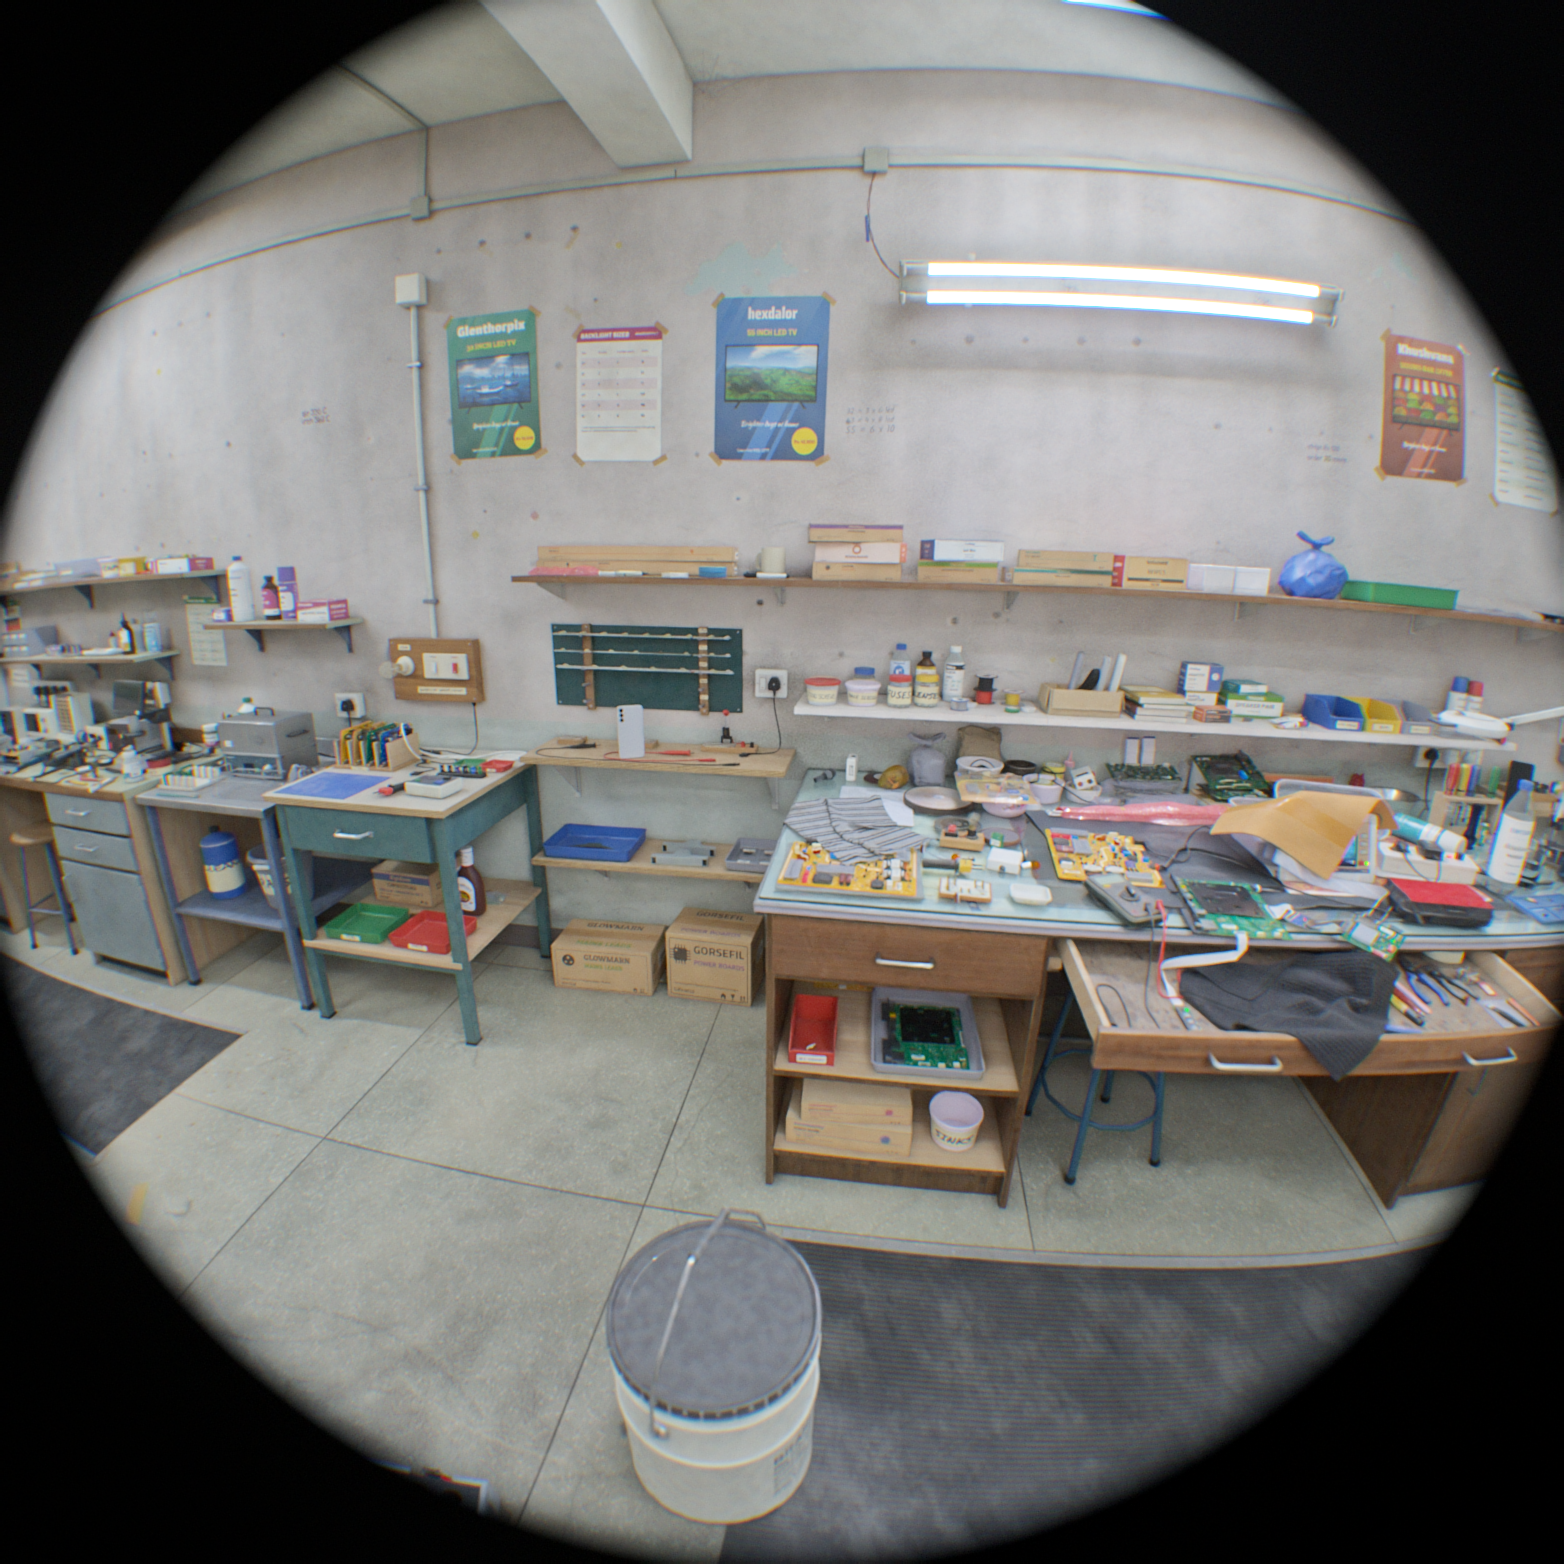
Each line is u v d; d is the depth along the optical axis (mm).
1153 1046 1102
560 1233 1533
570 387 2162
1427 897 1332
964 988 1454
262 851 2356
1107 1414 1122
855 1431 1128
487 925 2307
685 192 1962
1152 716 1955
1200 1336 1257
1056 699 1994
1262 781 2050
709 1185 1689
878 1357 1270
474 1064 2079
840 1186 1692
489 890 2515
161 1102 1775
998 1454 1070
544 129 1957
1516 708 1979
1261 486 1952
